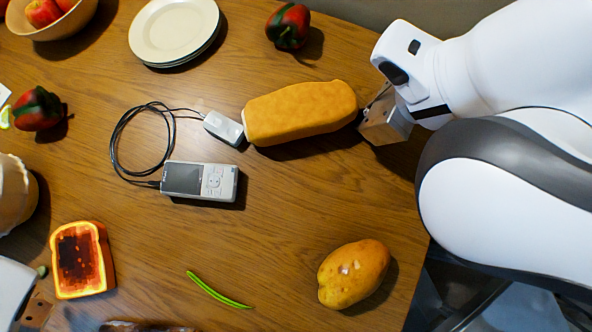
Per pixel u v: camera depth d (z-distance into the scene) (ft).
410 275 1.099
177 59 1.225
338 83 1.102
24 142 1.172
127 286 1.029
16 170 0.935
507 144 0.305
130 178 1.156
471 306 1.316
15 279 0.470
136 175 1.151
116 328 0.939
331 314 1.047
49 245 1.045
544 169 0.261
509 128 0.311
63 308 0.975
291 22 1.135
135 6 1.430
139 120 1.231
